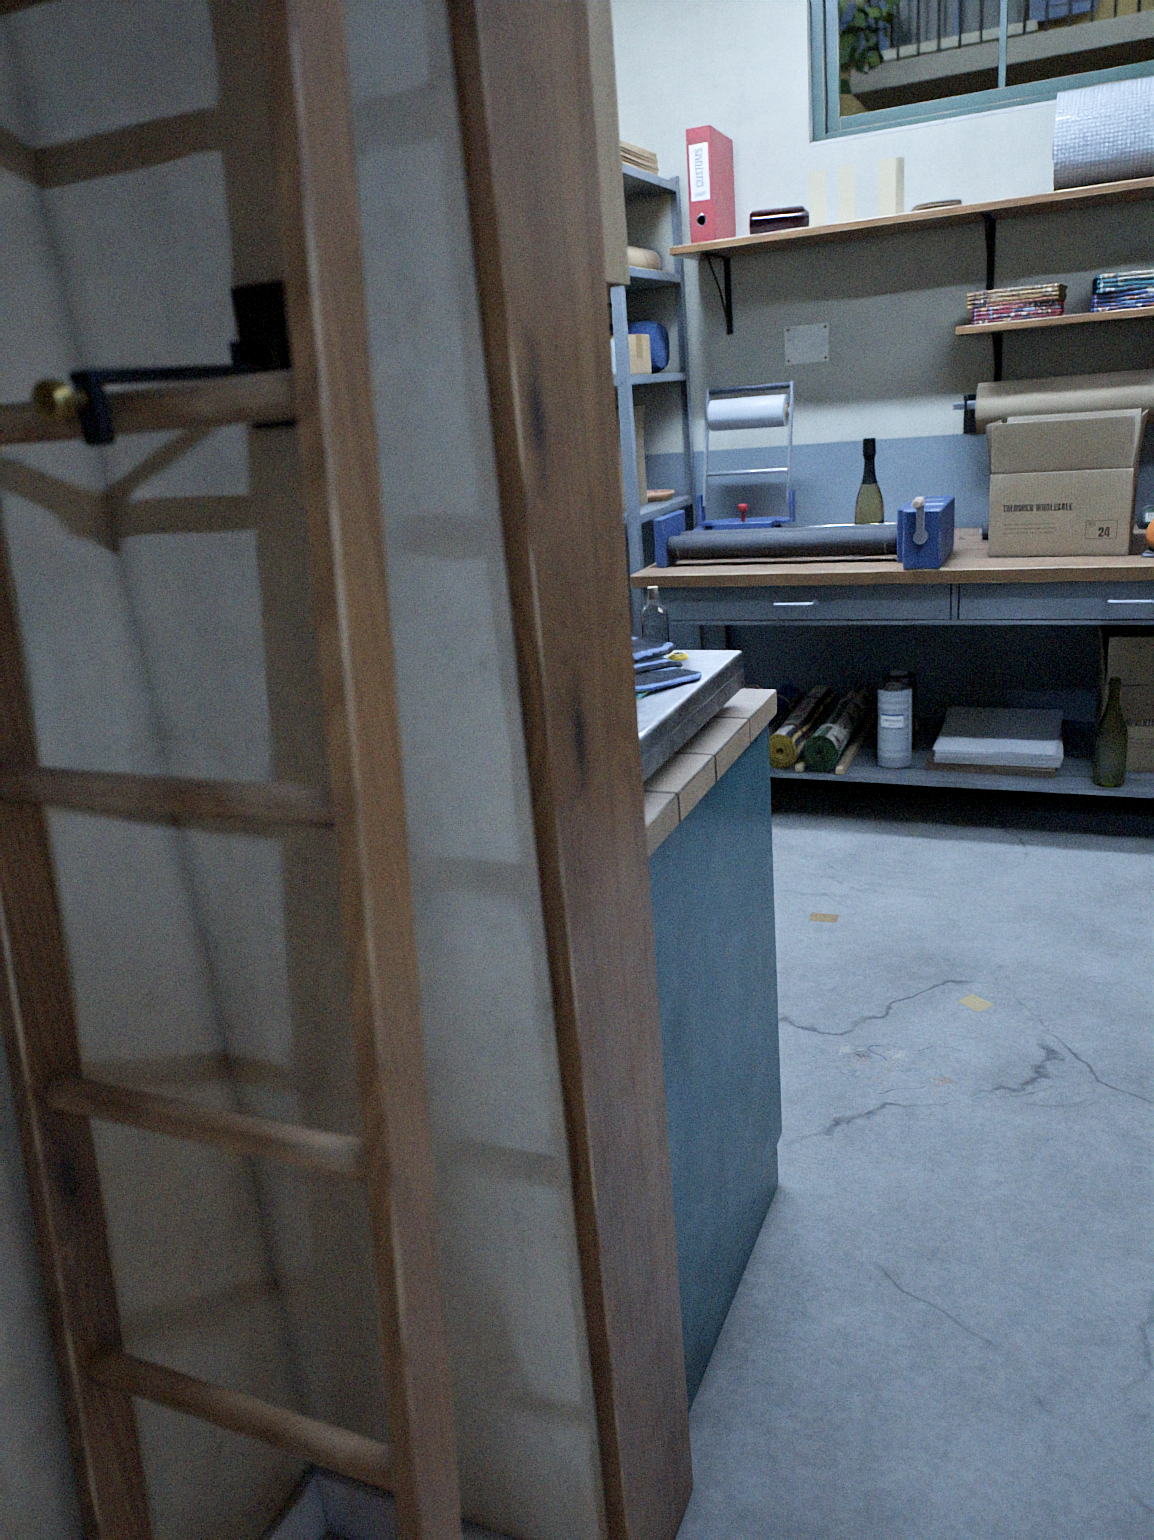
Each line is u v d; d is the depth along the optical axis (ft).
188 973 3.841
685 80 11.932
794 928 9.417
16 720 2.982
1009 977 8.379
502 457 2.854
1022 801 11.628
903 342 11.904
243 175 2.890
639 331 12.196
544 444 2.940
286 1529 4.433
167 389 2.447
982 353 11.638
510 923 3.327
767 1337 5.442
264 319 2.979
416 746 3.256
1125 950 8.602
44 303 3.180
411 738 3.254
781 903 9.882
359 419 2.337
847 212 11.116
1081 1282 5.592
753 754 5.476
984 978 8.396
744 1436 4.945
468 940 3.413
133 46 2.897
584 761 3.286
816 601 10.610
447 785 3.256
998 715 11.893
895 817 11.520
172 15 2.826
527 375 2.832
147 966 3.669
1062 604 9.766
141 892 3.628
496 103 2.619
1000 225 11.206
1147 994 7.998
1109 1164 6.377
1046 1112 6.860
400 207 2.748
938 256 11.513
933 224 11.052
